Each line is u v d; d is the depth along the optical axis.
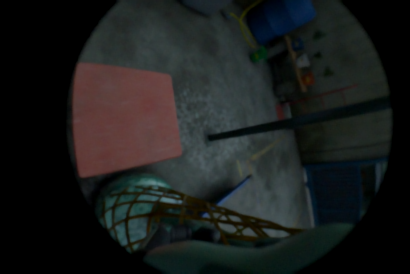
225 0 1.222
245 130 0.885
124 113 0.357
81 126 0.278
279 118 2.262
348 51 1.954
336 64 2.102
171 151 0.436
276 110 2.235
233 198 0.934
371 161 1.874
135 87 0.390
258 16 1.990
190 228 0.096
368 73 1.830
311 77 1.970
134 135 0.367
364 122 1.971
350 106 0.533
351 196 2.126
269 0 1.895
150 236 0.069
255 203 1.097
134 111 0.378
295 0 1.643
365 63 1.830
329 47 2.118
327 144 2.374
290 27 1.960
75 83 0.275
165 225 0.089
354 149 2.094
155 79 0.440
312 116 0.635
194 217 0.307
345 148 2.196
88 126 0.290
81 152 0.269
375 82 1.784
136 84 0.394
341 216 2.250
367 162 1.915
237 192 0.974
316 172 2.467
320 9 2.066
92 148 0.289
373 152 1.908
